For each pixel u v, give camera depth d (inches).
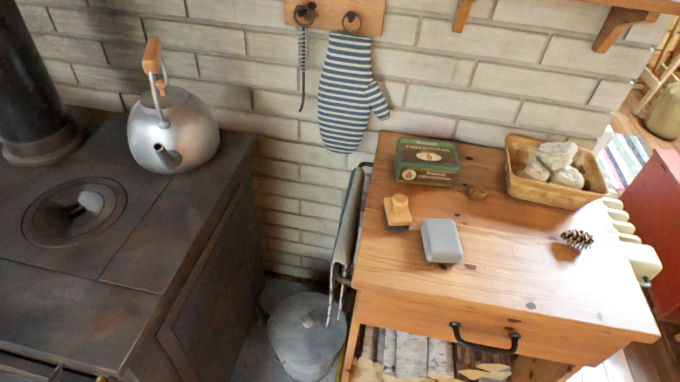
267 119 39.95
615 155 87.94
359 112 34.53
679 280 53.53
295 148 41.85
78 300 21.13
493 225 29.31
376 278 25.24
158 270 22.91
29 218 25.19
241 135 33.32
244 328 42.80
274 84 36.97
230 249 33.29
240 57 35.93
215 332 32.93
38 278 21.96
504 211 30.50
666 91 92.66
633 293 25.38
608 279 26.14
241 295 38.75
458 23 28.78
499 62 31.69
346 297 57.16
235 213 33.04
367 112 34.55
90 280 22.11
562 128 34.31
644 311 24.39
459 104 34.71
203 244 28.09
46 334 19.59
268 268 59.17
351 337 33.36
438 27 30.49
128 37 36.36
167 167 26.38
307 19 31.26
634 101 108.79
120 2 34.07
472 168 34.28
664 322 56.75
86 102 43.06
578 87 31.54
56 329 19.83
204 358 31.31
